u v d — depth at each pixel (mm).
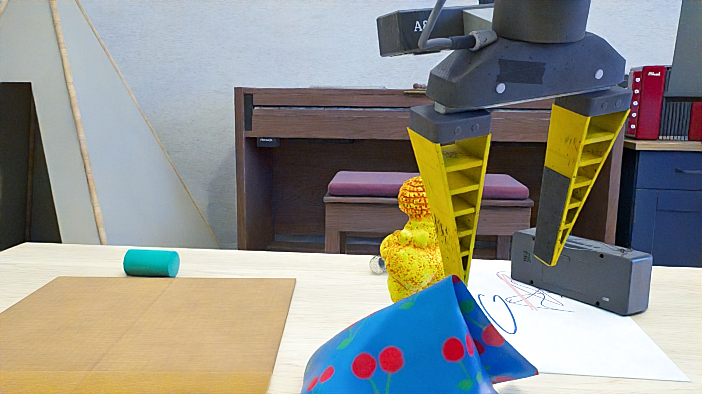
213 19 2611
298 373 480
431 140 333
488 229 1696
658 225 2149
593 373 484
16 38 2001
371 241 2701
